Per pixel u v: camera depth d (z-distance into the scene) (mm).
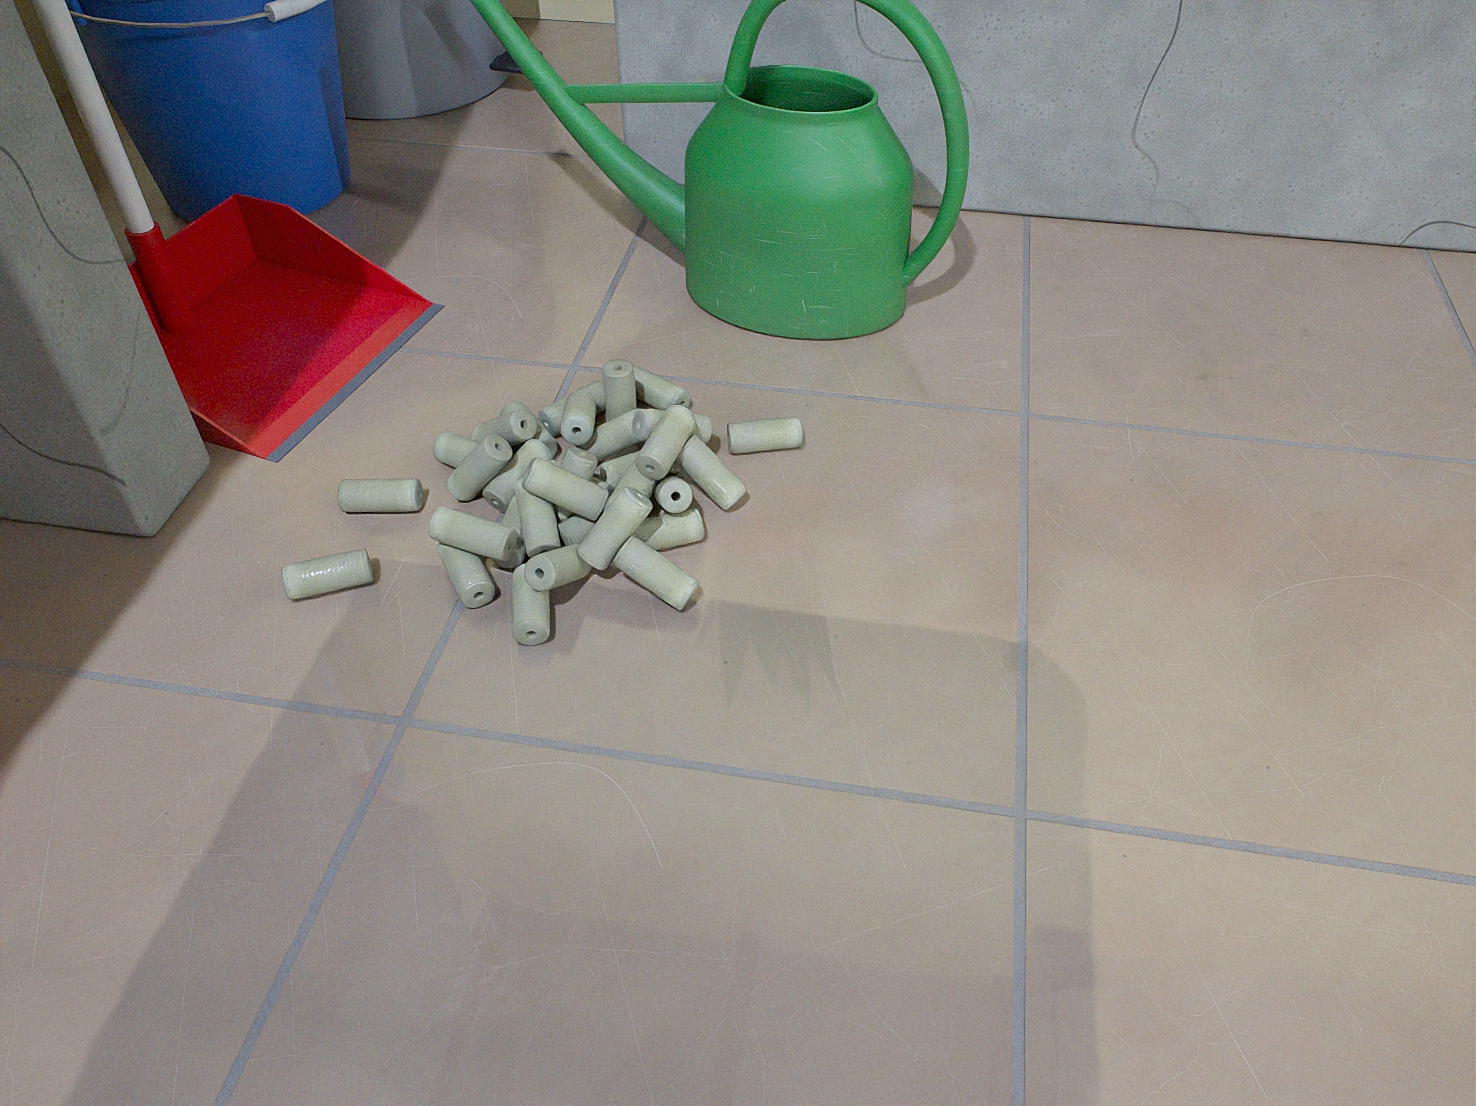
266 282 1133
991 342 1063
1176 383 1017
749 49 959
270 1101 586
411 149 1346
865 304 1042
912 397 1004
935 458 945
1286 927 652
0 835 698
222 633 813
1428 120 1087
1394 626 813
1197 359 1043
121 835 698
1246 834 695
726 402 1000
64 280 751
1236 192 1167
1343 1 1030
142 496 855
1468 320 1085
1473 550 867
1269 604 829
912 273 1047
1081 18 1079
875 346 1059
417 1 1316
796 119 947
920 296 1118
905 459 945
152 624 819
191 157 1145
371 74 1358
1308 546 871
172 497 890
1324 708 762
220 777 727
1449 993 625
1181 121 1128
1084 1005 620
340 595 838
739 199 988
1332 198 1154
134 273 1028
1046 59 1110
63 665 793
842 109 1034
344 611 827
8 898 668
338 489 884
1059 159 1176
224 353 1048
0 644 807
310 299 1111
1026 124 1157
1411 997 623
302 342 1060
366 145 1354
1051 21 1085
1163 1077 594
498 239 1199
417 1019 616
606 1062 600
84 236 764
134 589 844
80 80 909
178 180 1174
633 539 816
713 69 1175
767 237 1000
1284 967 636
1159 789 718
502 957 641
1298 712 760
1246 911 659
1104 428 973
